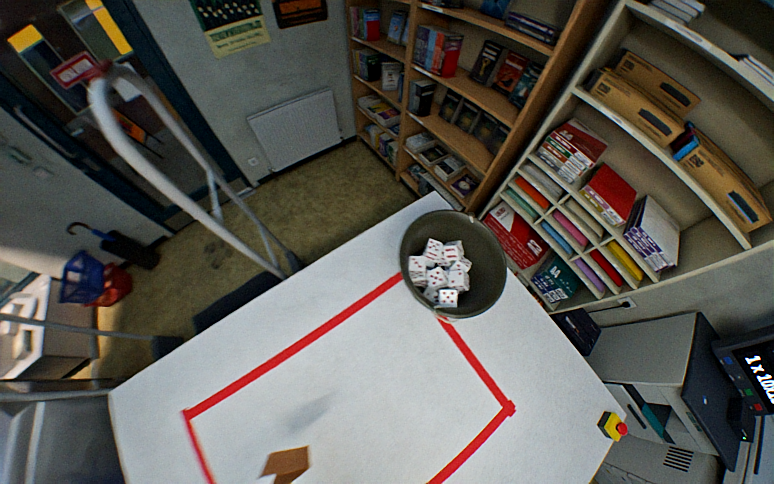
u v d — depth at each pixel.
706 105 0.373
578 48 0.591
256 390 0.537
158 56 0.796
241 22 0.967
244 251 0.649
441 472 0.459
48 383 0.498
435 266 0.772
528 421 0.525
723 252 0.353
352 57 1.587
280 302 0.680
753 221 0.265
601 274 0.757
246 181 1.880
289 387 0.553
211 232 1.722
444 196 1.627
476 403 0.557
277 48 1.227
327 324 0.657
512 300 0.725
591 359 0.977
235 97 1.293
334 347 0.624
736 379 0.351
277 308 0.669
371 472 0.454
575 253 0.876
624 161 0.705
